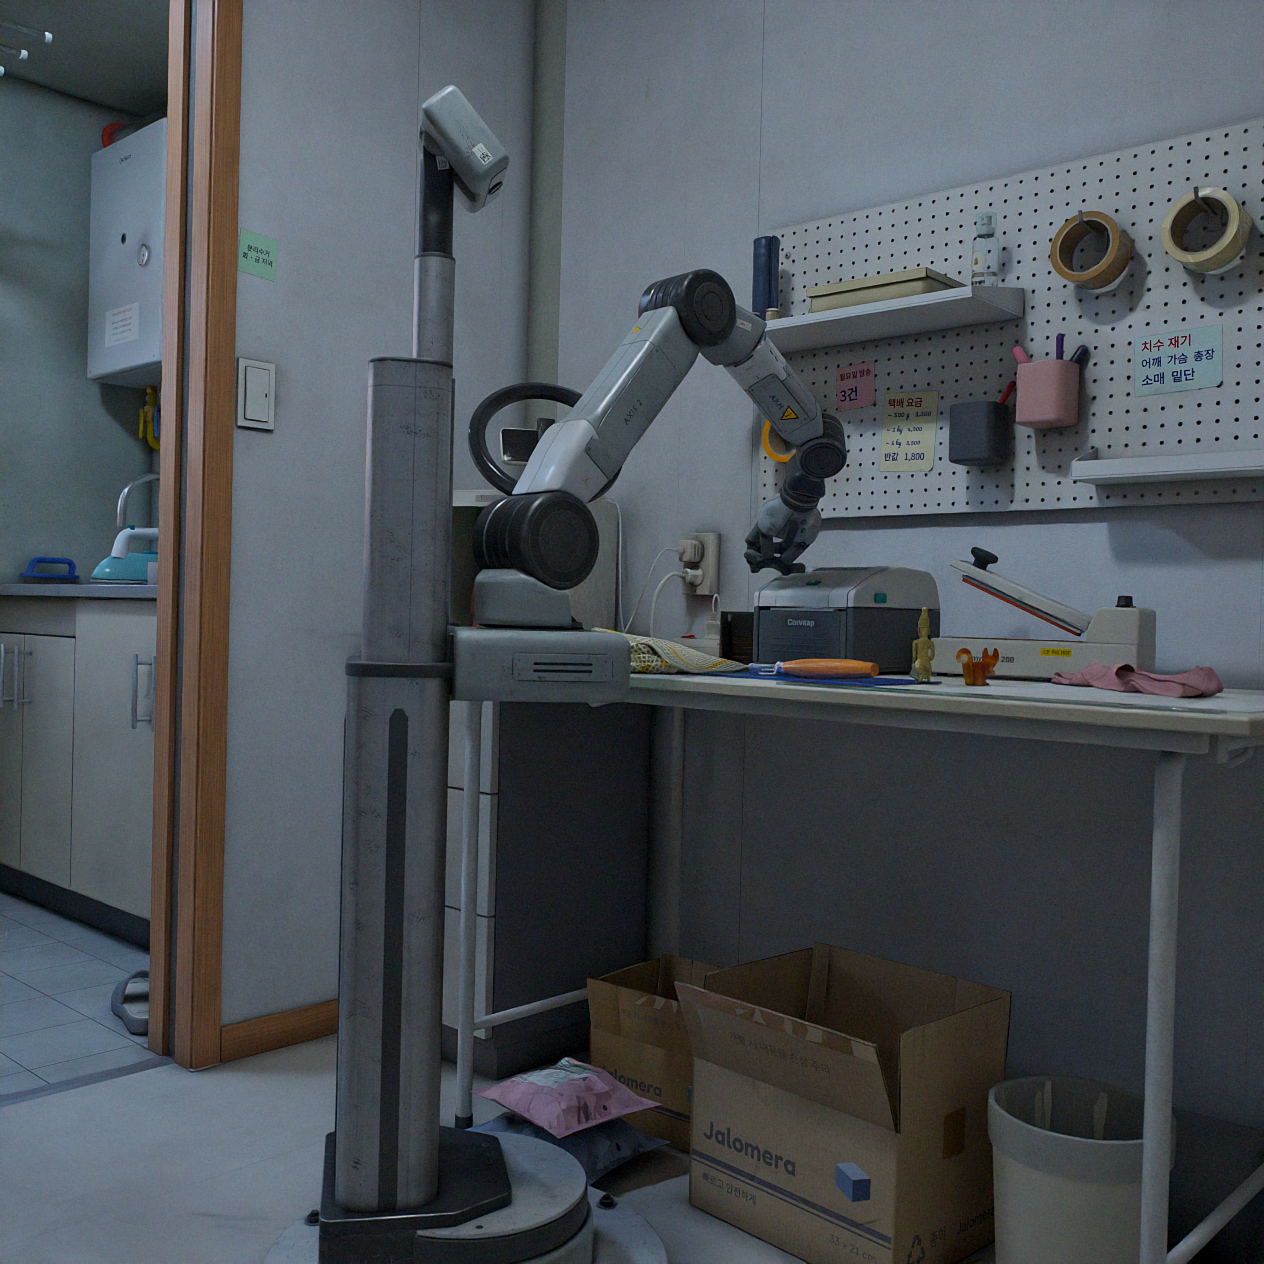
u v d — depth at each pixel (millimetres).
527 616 1457
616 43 2594
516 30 2724
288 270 2335
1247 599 1761
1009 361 1983
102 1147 1911
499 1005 2218
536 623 1459
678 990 1736
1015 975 1989
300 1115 2050
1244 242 1728
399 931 1398
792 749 2282
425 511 1410
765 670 1746
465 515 2551
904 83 2137
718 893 2395
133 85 3641
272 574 2328
